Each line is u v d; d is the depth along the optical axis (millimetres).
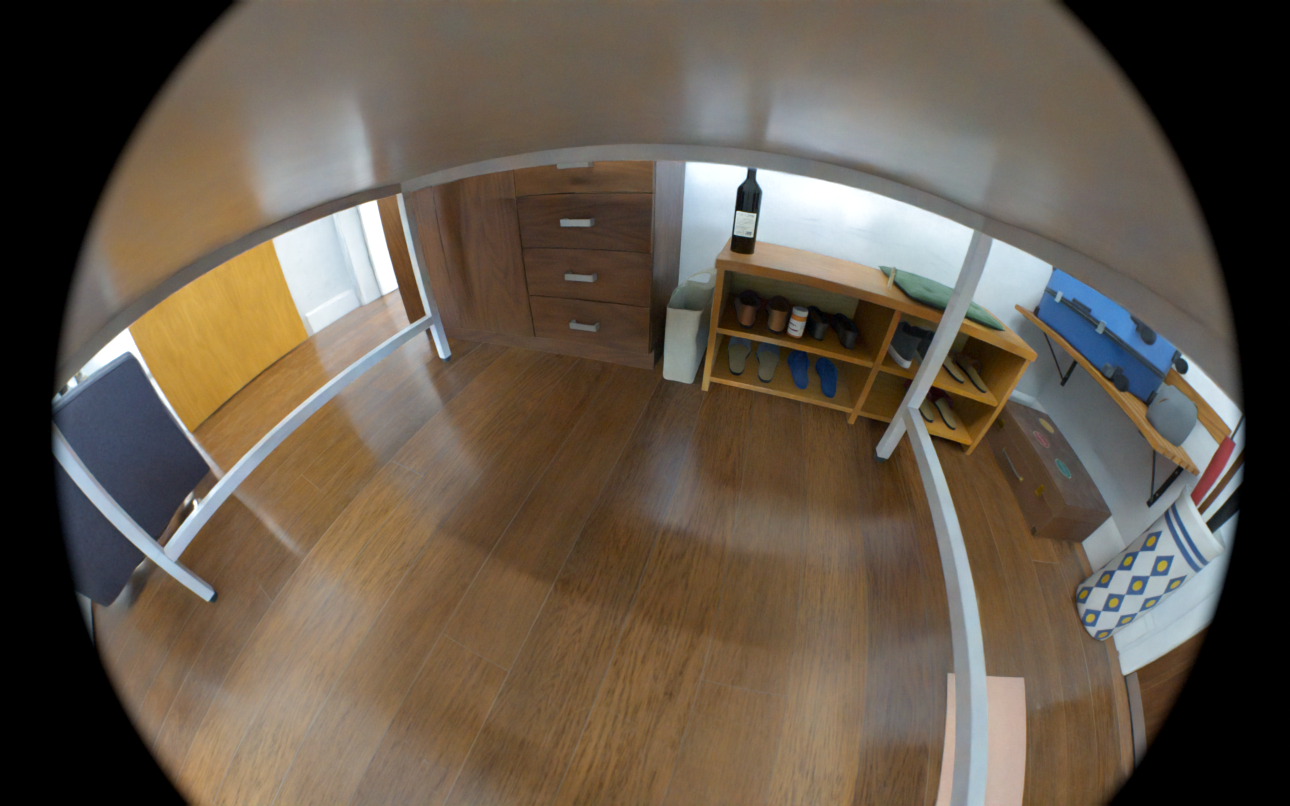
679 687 504
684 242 1199
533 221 914
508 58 90
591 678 512
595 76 132
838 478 871
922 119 106
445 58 74
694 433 997
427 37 53
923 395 737
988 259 801
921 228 857
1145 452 378
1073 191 74
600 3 54
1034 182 103
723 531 754
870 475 877
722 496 829
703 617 605
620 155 628
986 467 890
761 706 470
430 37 54
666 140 512
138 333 467
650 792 362
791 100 150
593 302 1049
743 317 986
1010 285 808
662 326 1207
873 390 1108
